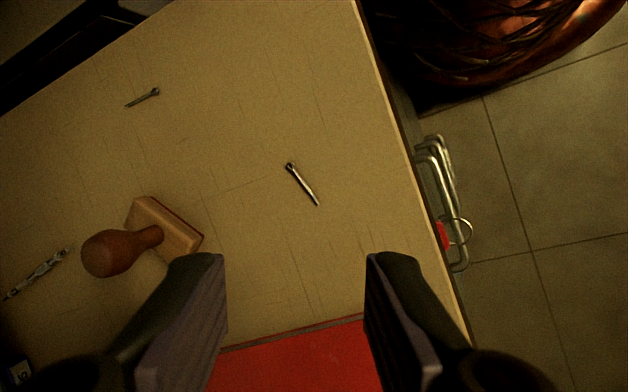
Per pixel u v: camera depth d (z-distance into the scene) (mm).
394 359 71
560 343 902
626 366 862
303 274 255
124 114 281
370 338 93
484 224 908
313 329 253
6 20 346
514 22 637
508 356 58
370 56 211
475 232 919
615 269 831
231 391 284
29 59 368
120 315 328
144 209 269
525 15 483
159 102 268
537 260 883
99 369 55
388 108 214
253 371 272
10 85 406
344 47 215
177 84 260
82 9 320
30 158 328
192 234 267
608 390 886
